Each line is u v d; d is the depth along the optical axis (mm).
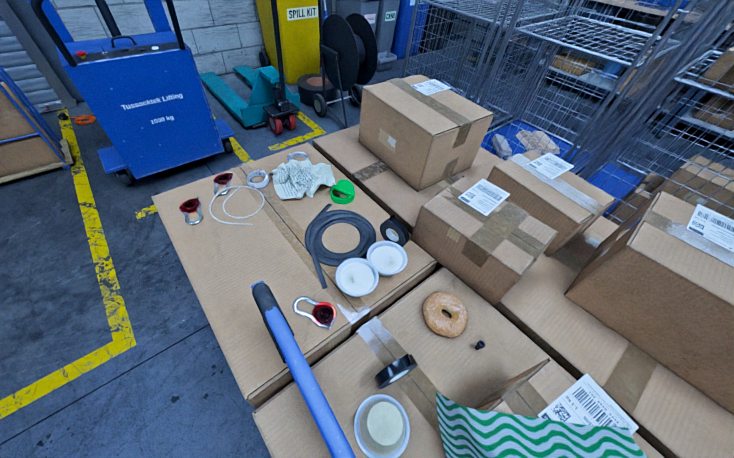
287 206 745
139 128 1637
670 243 494
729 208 1302
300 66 3035
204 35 2853
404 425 431
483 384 493
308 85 2756
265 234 678
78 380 1165
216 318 539
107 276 1477
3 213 1704
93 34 2384
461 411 366
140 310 1371
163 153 1799
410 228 736
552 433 348
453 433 383
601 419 362
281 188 780
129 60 1431
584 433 350
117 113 1532
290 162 820
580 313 595
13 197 1792
